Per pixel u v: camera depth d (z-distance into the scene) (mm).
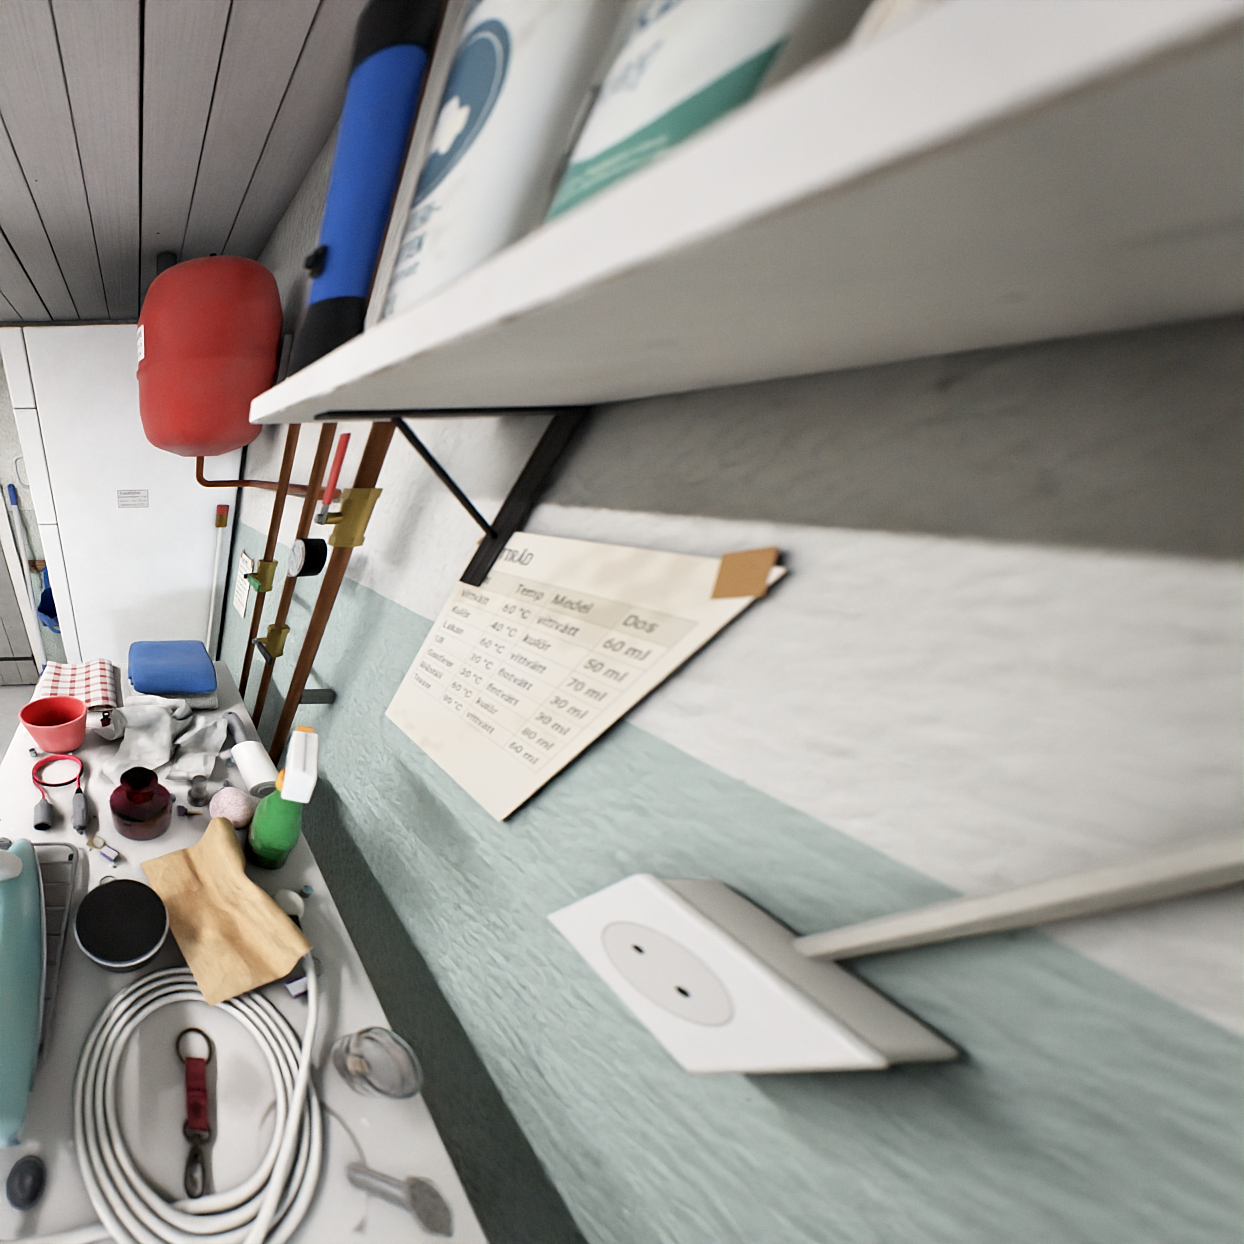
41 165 633
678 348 127
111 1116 291
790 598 184
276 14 428
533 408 256
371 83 189
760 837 196
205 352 690
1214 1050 114
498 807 336
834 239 64
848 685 170
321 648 675
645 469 235
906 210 57
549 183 181
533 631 300
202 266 632
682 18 116
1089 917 128
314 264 232
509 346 120
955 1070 150
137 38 449
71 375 953
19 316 1250
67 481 1117
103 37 448
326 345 251
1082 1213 130
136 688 736
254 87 511
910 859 158
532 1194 324
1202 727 113
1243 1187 111
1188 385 113
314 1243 246
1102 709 125
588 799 273
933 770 153
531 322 100
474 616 353
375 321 488
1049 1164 135
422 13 175
